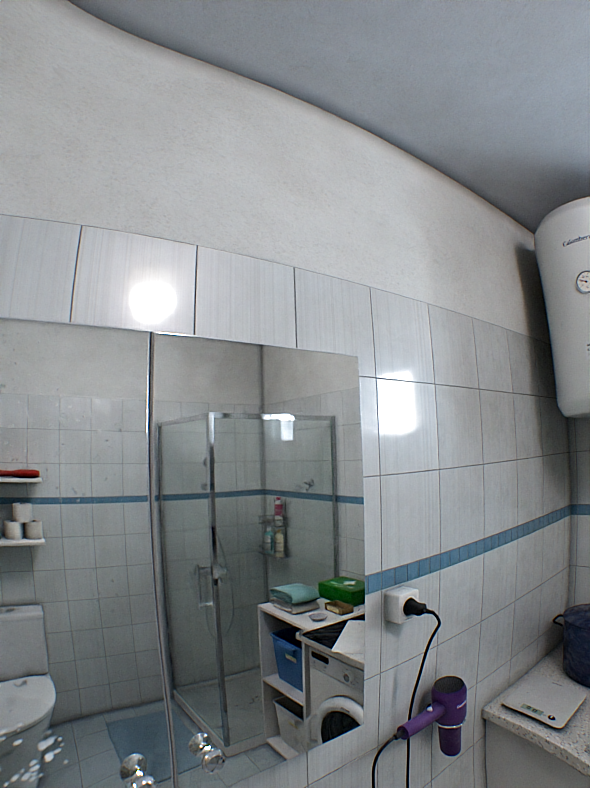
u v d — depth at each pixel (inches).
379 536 35.67
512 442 49.63
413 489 38.57
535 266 61.11
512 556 47.77
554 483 56.11
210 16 26.92
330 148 38.32
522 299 56.23
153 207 27.90
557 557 55.59
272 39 29.42
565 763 35.88
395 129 41.39
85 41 25.70
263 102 34.50
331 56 31.38
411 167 45.38
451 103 36.45
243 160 32.53
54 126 24.13
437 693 34.69
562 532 57.00
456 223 48.80
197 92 30.76
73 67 25.06
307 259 34.88
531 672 48.72
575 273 44.17
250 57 31.32
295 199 35.00
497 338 50.23
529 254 60.46
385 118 39.67
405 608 34.00
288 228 34.19
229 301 30.39
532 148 41.88
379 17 27.26
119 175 26.65
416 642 37.06
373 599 34.60
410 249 42.69
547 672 48.02
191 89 30.47
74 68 25.09
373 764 29.39
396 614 34.01
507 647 46.32
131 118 27.38
